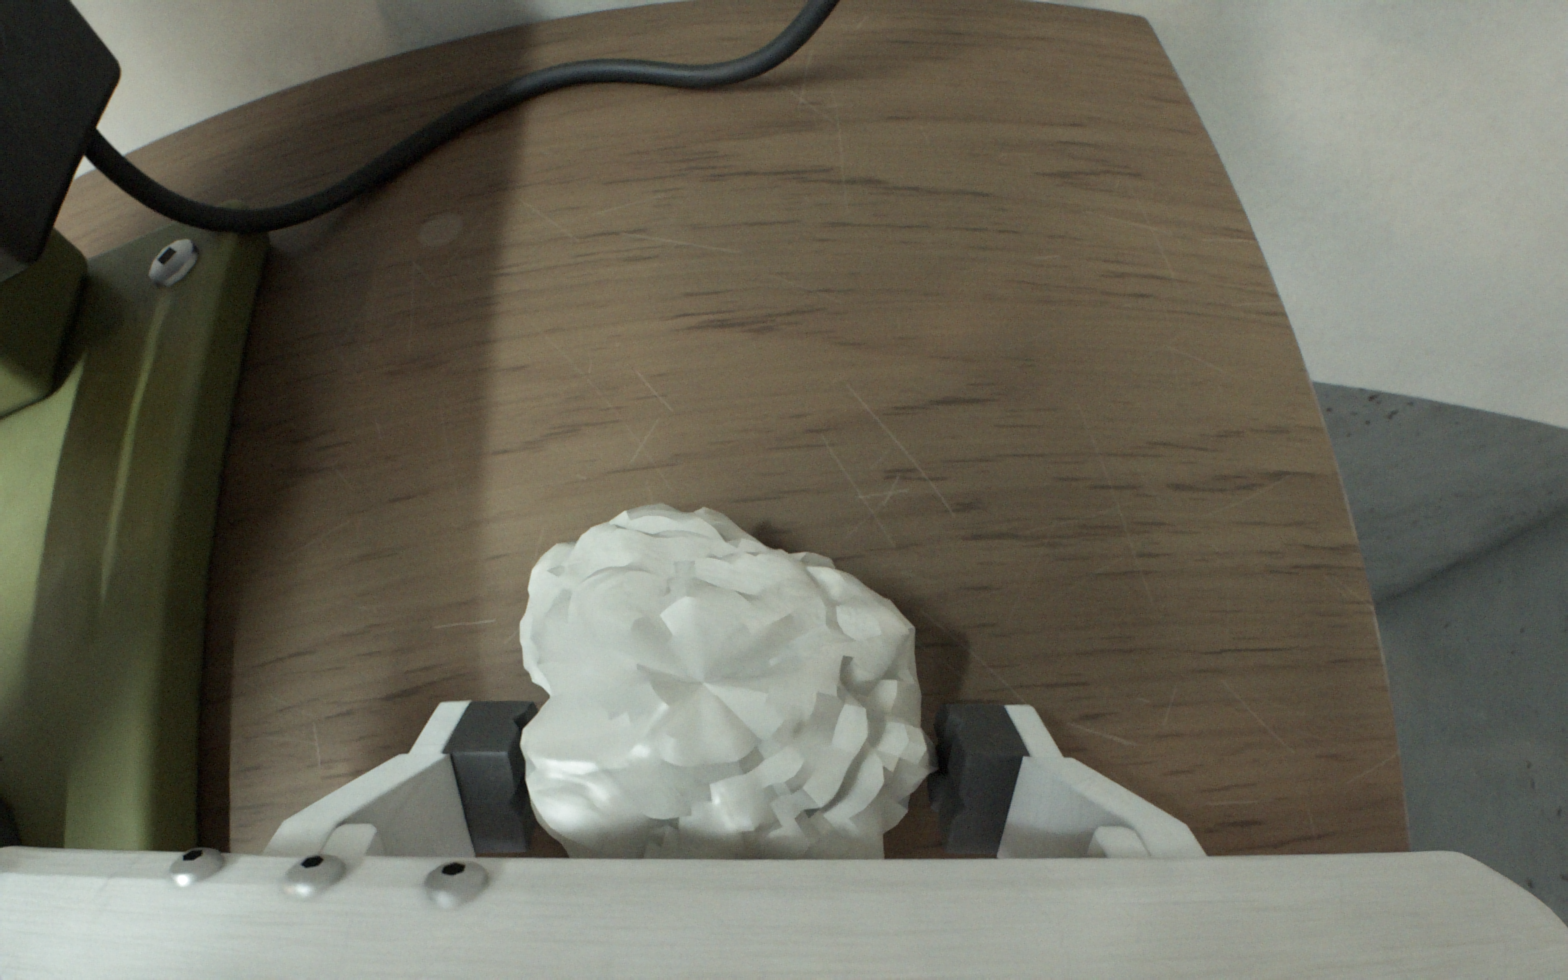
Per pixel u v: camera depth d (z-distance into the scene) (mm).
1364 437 406
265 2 129
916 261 145
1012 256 145
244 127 154
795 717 92
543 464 142
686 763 91
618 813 95
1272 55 163
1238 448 141
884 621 99
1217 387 142
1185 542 139
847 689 103
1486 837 625
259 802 137
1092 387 142
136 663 121
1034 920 66
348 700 138
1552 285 234
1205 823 134
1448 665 659
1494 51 133
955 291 144
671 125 150
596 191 148
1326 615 137
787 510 140
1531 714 554
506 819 108
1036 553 139
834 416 142
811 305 144
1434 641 675
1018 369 142
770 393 142
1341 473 458
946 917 66
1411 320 286
